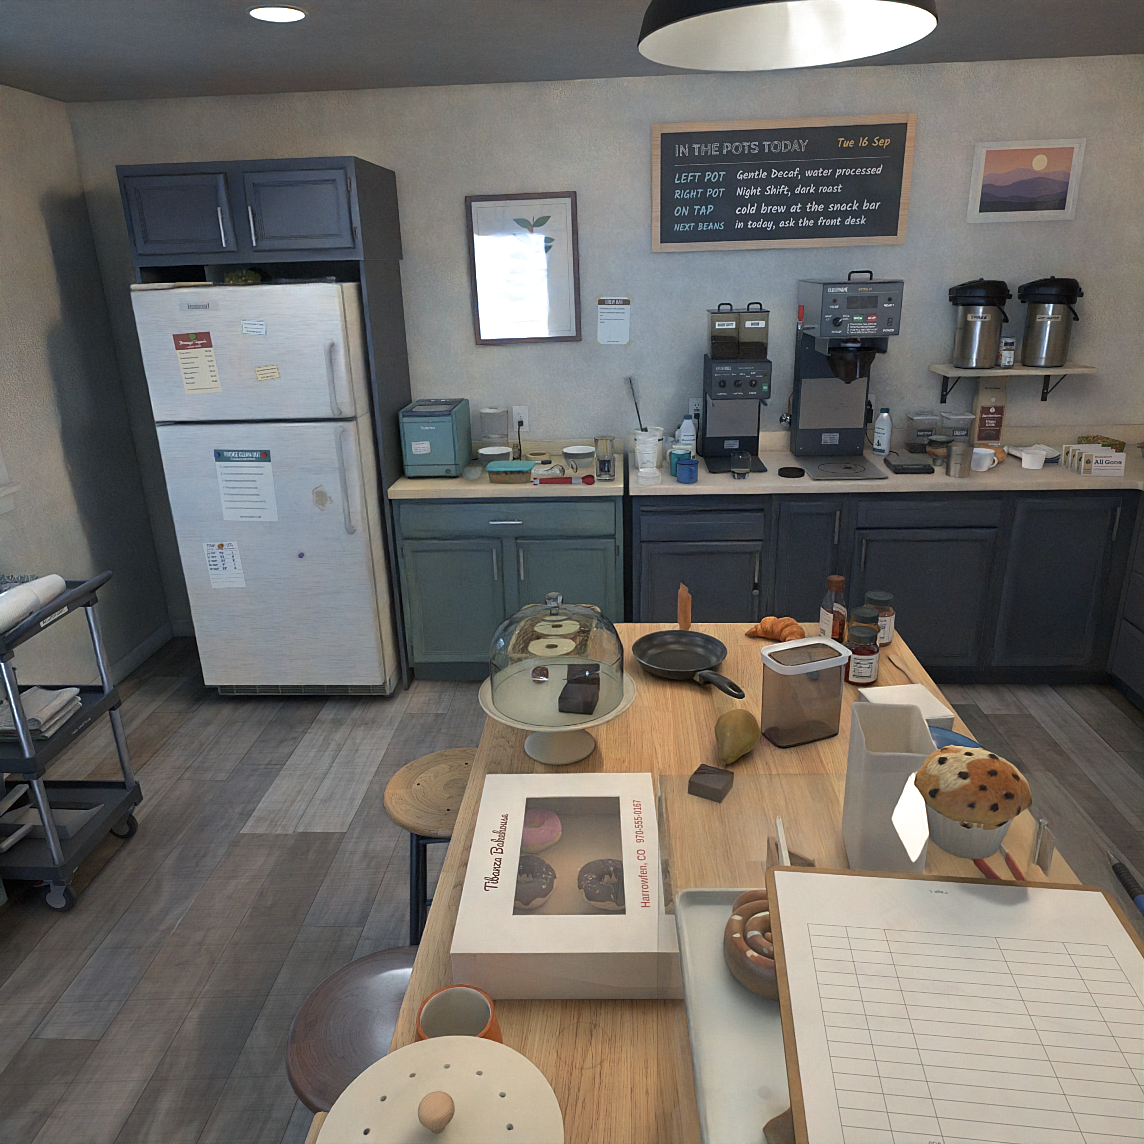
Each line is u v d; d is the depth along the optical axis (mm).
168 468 3294
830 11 922
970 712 3459
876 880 600
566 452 3704
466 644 3703
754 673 1821
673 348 3809
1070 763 3098
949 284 3654
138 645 4112
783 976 524
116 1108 1927
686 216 3608
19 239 3331
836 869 613
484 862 1158
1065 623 3478
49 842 2410
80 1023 2149
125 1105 1933
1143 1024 483
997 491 3327
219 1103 1931
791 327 3750
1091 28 2920
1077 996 502
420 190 3652
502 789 1318
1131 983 510
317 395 3166
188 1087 1972
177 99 3590
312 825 2886
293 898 2554
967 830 609
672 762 1509
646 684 1789
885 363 3777
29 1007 2201
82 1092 1967
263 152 3639
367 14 2494
